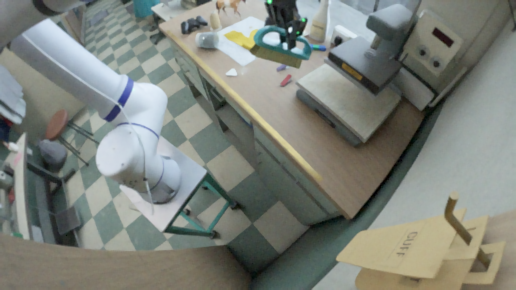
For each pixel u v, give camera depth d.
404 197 0.374
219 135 1.681
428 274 0.083
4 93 0.555
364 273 0.205
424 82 0.698
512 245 0.056
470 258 0.061
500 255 0.055
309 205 0.848
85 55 0.345
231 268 0.935
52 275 0.108
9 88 0.619
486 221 0.067
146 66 2.113
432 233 0.114
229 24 0.976
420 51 0.485
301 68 0.812
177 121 1.740
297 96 0.723
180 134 1.678
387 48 0.603
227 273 0.811
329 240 0.621
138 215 1.340
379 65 0.518
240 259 1.249
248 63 0.818
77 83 0.344
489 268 0.058
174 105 1.824
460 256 0.070
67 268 0.141
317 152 0.636
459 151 0.268
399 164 0.642
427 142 0.506
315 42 0.908
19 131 1.021
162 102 0.611
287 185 0.928
